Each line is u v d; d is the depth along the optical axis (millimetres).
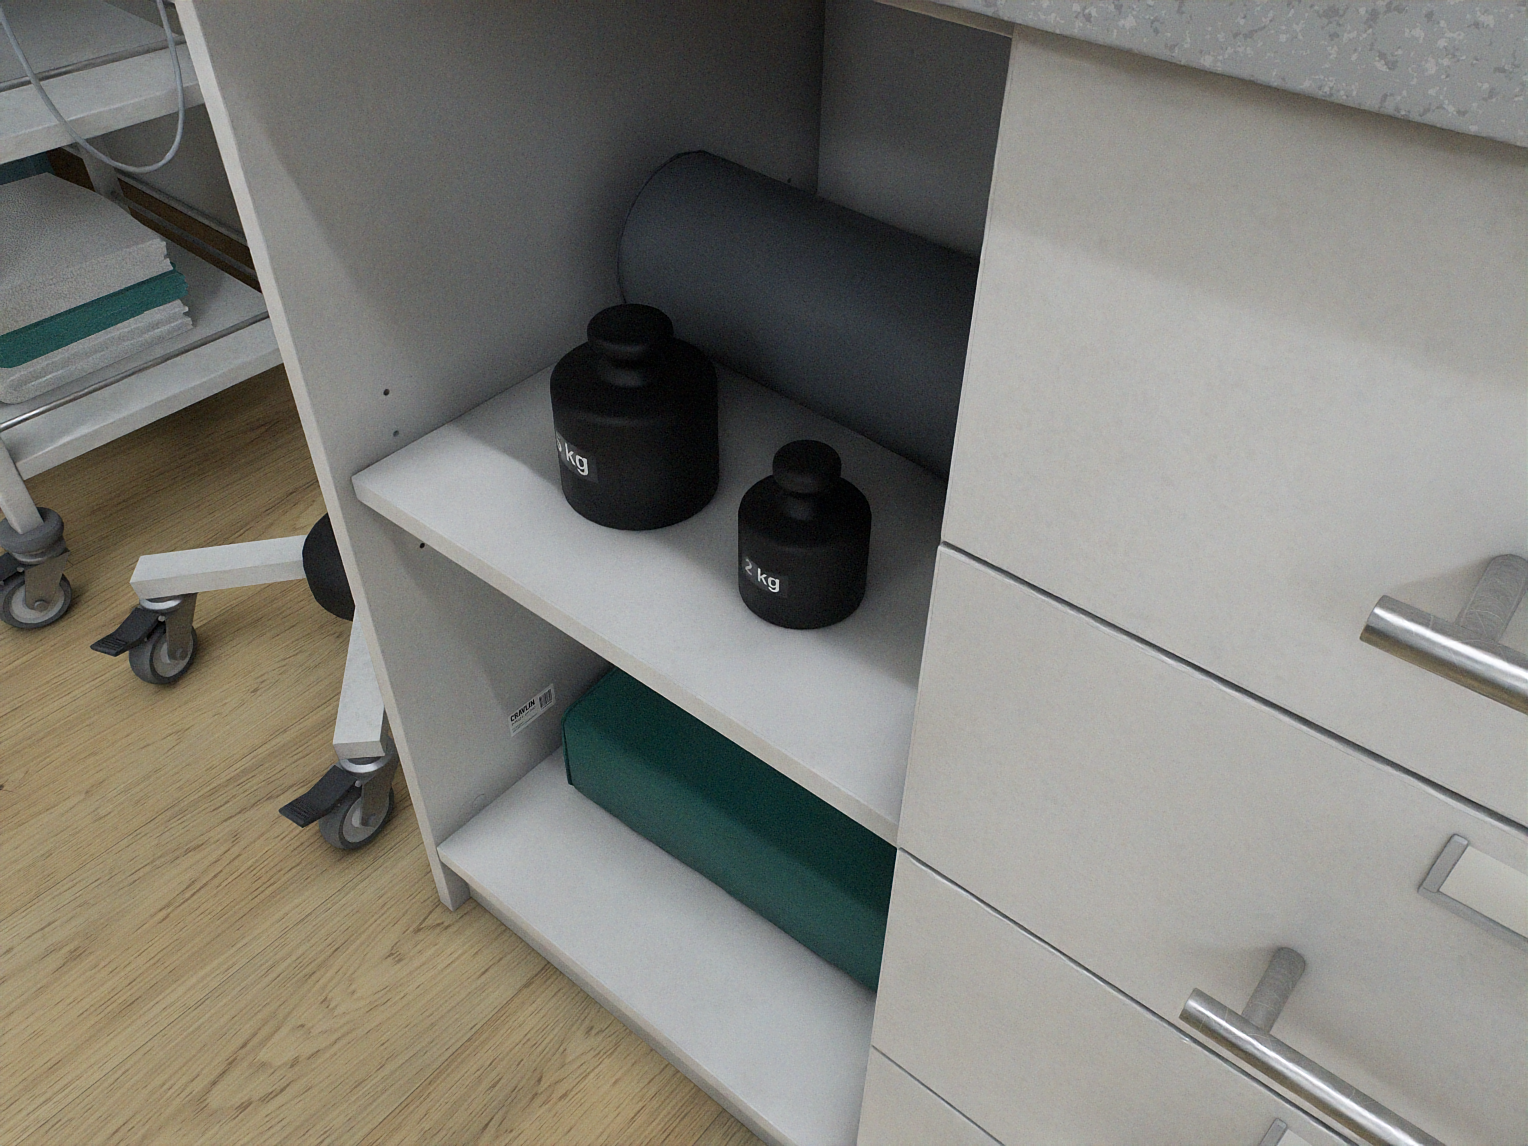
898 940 583
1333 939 402
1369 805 365
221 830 1170
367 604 852
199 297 1510
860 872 909
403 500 771
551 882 1016
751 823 940
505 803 1075
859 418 770
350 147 687
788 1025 926
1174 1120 514
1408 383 293
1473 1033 386
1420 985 389
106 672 1320
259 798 1198
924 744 489
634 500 733
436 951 1077
